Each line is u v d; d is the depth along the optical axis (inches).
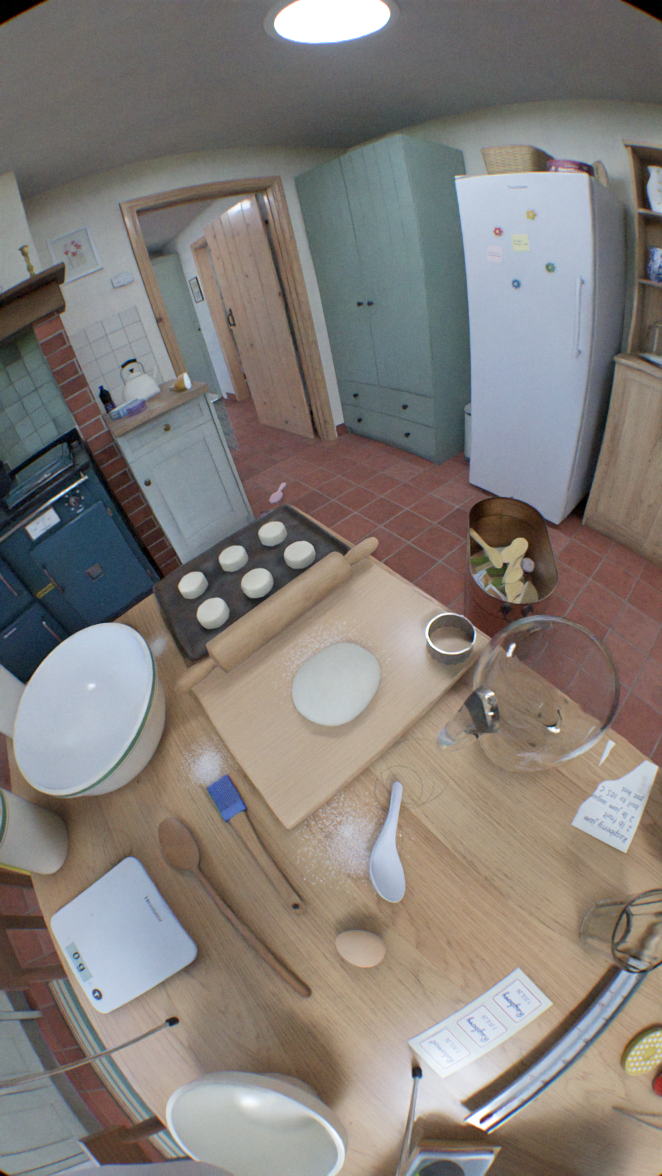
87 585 60.19
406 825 15.33
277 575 28.17
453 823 14.93
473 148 35.66
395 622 22.52
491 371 57.72
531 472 64.88
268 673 21.66
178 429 60.16
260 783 17.23
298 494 91.95
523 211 30.86
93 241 41.16
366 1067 7.17
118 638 20.94
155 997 9.88
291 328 100.12
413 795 16.25
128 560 63.66
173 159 36.81
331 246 64.30
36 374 51.33
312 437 112.36
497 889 12.32
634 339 42.05
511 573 57.97
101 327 54.78
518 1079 4.83
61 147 16.40
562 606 56.03
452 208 47.59
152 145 28.81
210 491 71.68
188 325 141.15
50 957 27.33
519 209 31.00
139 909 12.90
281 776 17.34
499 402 60.90
